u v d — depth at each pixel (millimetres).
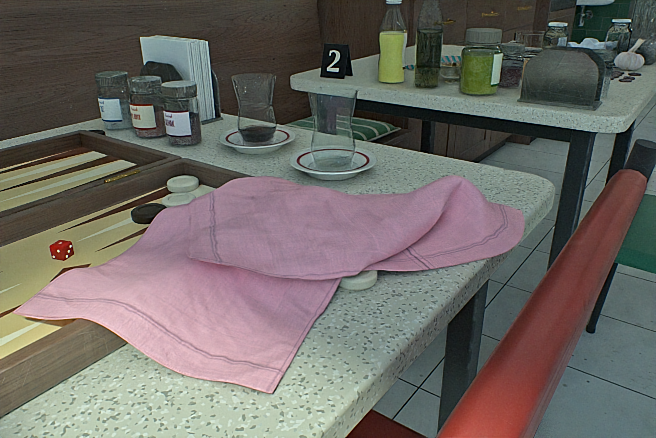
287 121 2015
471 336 660
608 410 1294
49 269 423
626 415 1279
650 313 1653
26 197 559
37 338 343
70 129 829
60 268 424
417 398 1337
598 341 1532
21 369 295
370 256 410
